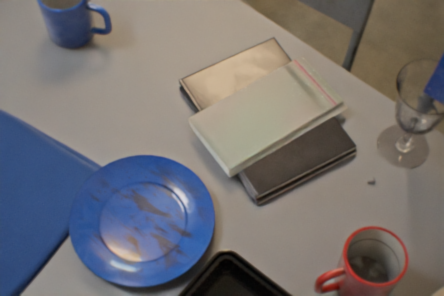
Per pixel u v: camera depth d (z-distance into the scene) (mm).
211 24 1207
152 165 1063
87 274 998
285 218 1040
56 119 1116
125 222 1030
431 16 2156
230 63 1146
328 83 1152
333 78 1157
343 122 1118
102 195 1044
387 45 2104
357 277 898
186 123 1115
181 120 1117
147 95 1139
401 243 920
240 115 1087
